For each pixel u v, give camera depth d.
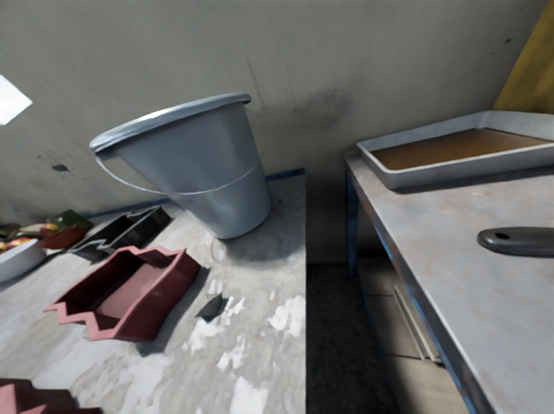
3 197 1.018
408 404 0.422
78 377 0.209
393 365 0.484
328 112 0.436
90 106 0.520
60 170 0.757
